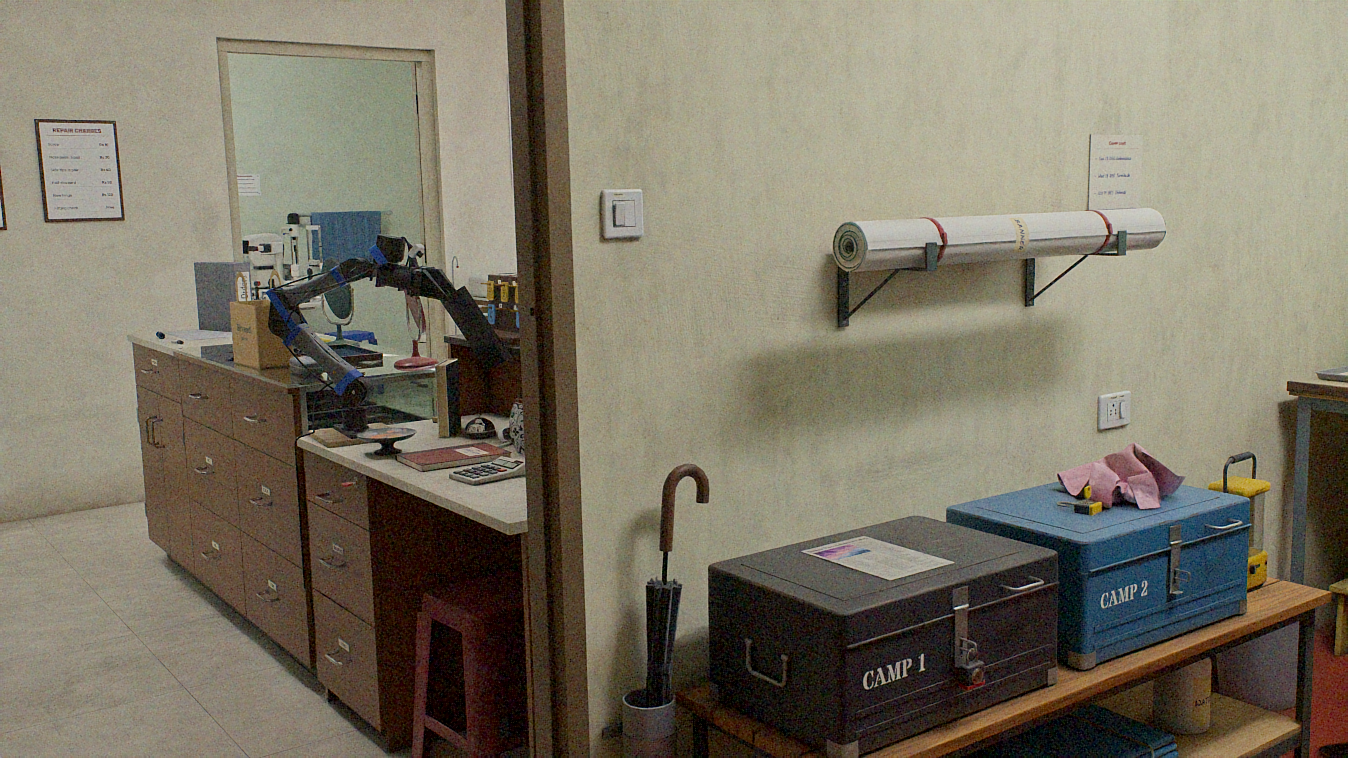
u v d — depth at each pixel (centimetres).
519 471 288.0
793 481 259.8
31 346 566.8
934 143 273.9
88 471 586.0
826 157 255.9
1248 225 349.9
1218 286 344.4
